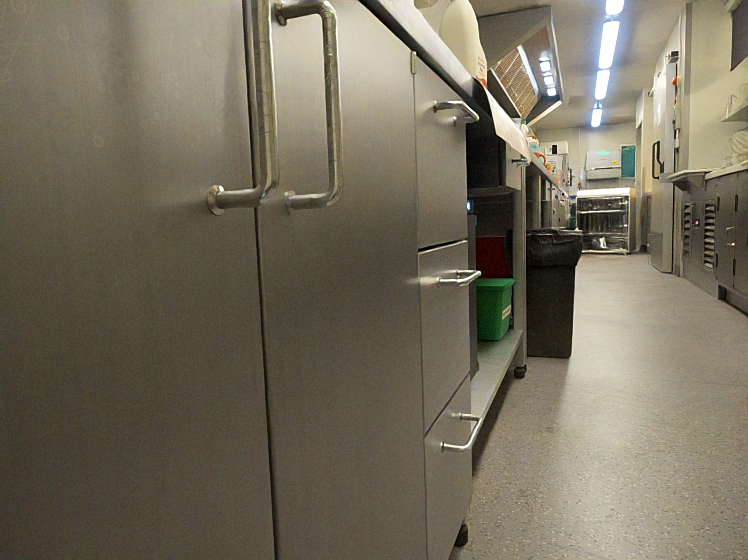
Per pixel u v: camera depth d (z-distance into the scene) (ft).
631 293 13.867
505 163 4.754
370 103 1.709
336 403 1.479
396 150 1.951
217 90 0.991
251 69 1.099
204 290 0.959
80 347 0.722
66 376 0.702
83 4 0.724
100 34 0.750
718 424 5.326
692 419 5.476
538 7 15.650
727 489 4.098
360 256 1.636
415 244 2.178
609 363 7.594
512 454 4.833
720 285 12.353
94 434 0.743
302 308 1.296
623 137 37.354
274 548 1.207
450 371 2.771
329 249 1.434
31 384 0.657
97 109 0.746
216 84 0.988
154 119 0.845
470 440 2.644
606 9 16.113
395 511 1.954
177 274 0.895
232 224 1.035
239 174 1.056
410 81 2.107
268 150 0.920
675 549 3.401
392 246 1.913
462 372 3.053
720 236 11.995
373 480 1.745
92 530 0.740
